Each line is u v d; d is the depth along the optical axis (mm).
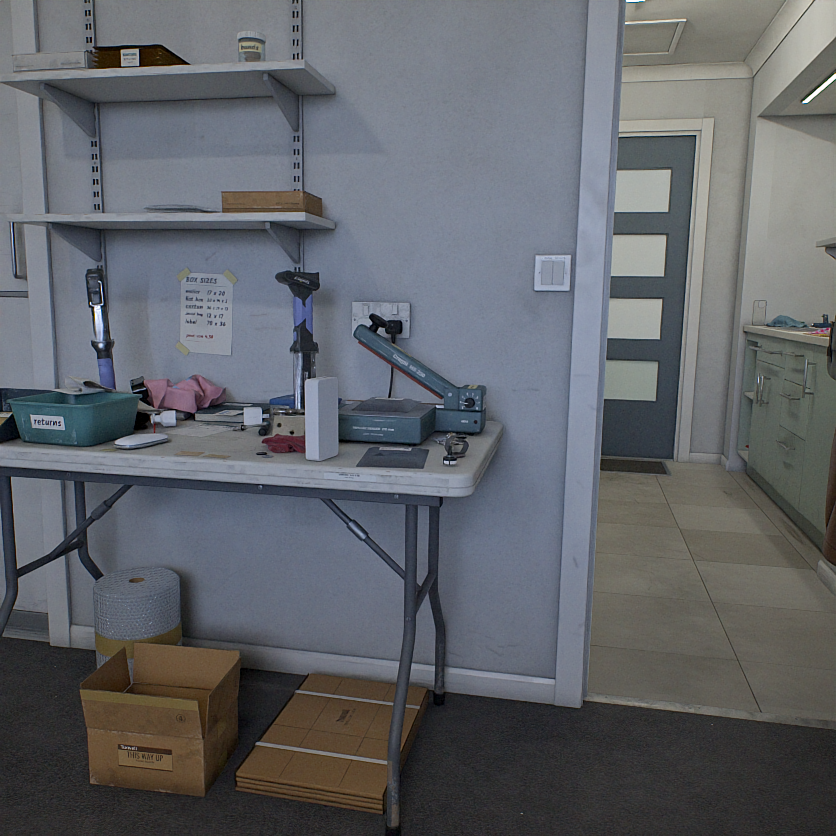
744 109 4683
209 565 2172
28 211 2099
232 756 1766
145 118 2010
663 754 1802
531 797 1639
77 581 2269
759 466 4208
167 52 1800
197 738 1603
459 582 2030
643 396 5097
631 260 4983
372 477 1357
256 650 2170
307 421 1405
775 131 4489
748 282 4641
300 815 1570
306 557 2108
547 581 1981
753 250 4609
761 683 2145
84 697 1610
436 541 1800
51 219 1854
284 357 2033
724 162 4750
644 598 2744
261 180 1973
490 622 2029
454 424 1699
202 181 2005
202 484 1469
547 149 1822
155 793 1631
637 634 2447
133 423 1628
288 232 1887
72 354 2158
